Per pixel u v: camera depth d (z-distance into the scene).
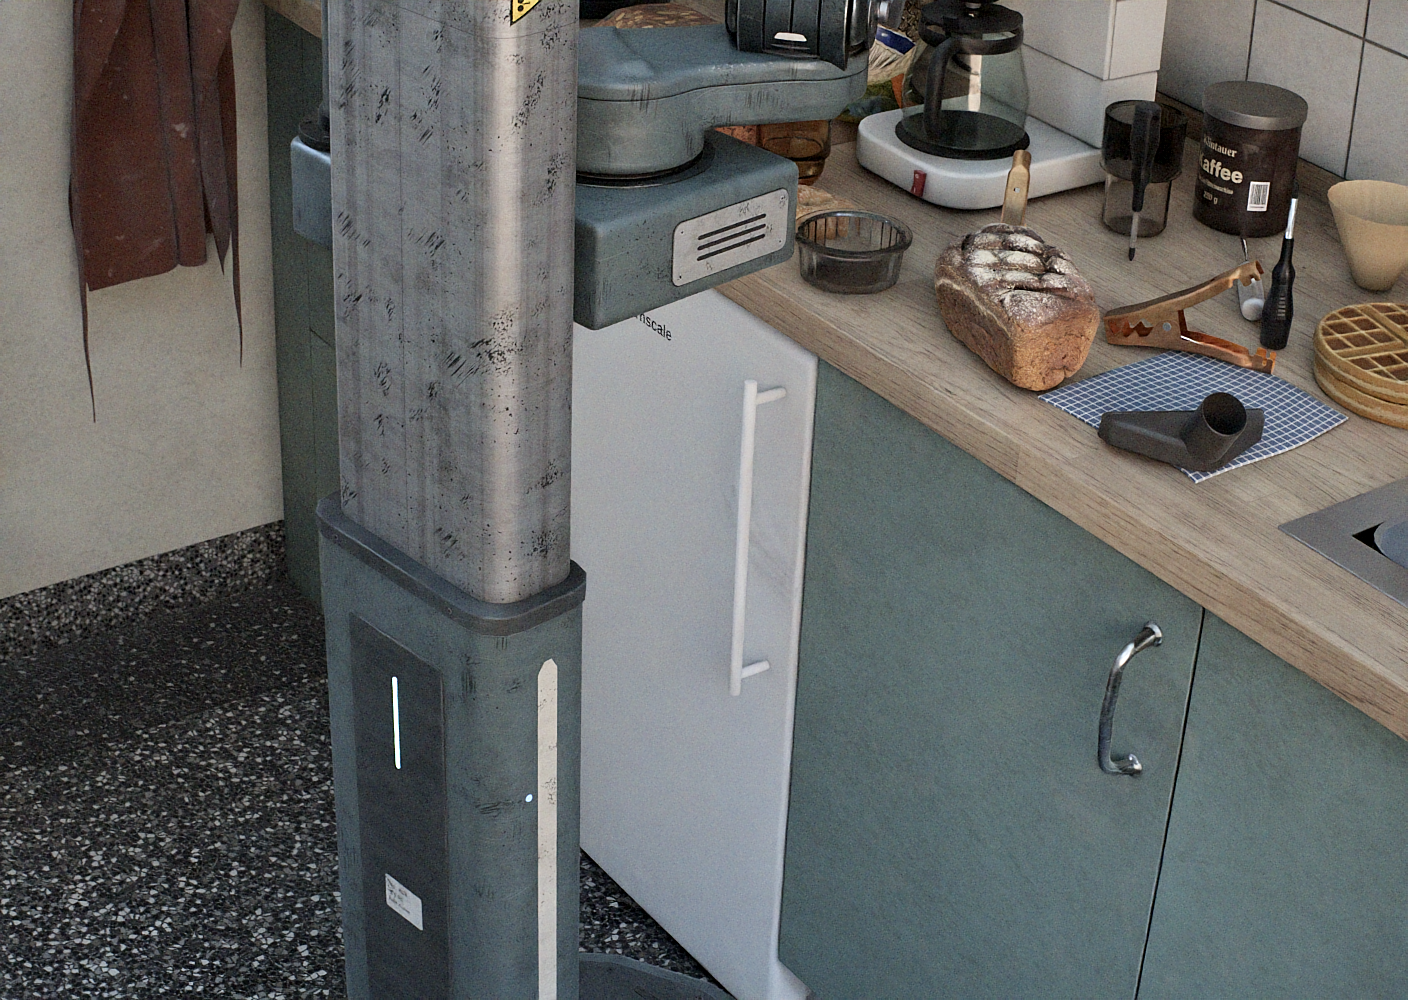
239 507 3.380
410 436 1.745
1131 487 1.919
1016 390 2.058
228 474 3.346
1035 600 2.050
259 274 3.241
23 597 3.232
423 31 1.586
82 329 3.117
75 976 2.702
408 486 1.767
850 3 1.739
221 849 2.928
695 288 1.758
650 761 2.692
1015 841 2.157
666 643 2.595
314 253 3.117
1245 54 2.516
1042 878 2.136
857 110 2.581
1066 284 2.017
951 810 2.229
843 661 2.319
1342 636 1.736
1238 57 2.526
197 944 2.768
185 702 3.199
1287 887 1.866
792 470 2.311
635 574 2.614
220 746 3.116
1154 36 2.417
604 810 2.816
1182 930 1.988
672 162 1.745
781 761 2.459
